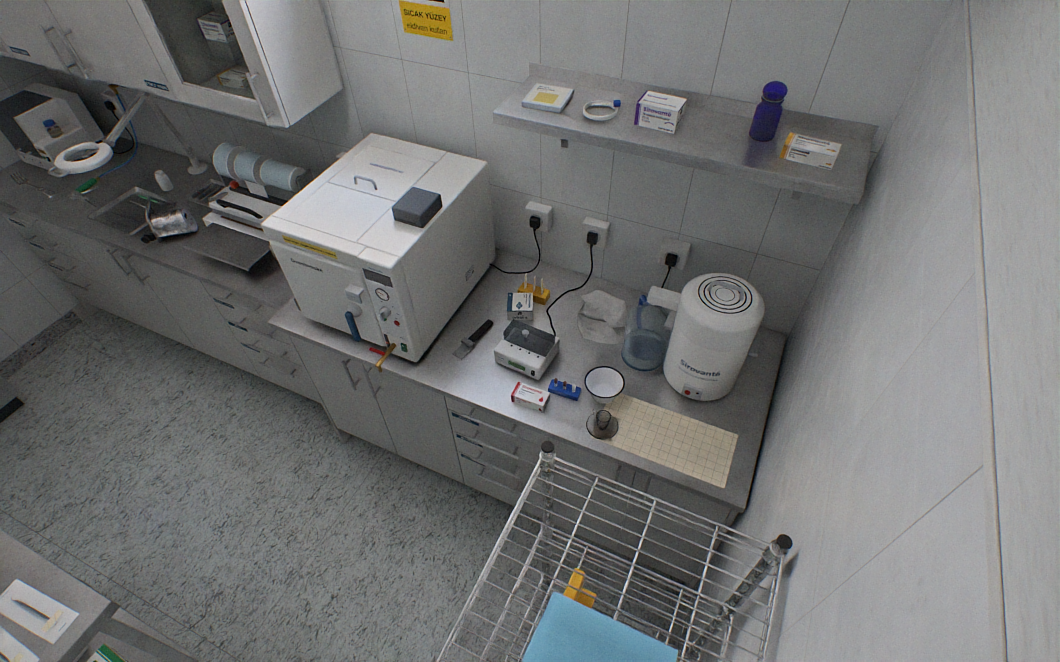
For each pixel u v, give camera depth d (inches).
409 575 93.21
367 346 78.22
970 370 21.27
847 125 56.54
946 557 18.48
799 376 58.19
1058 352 16.29
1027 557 14.63
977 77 32.82
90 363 124.33
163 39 72.97
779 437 57.64
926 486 21.61
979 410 19.59
